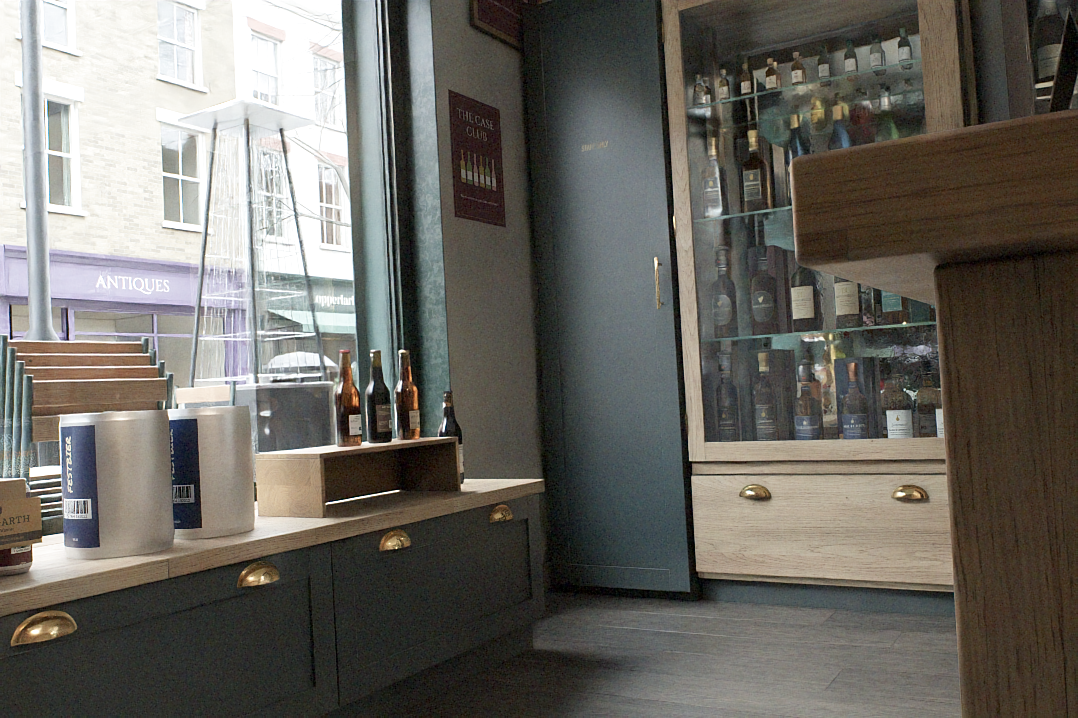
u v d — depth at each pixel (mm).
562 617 2997
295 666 1853
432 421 3035
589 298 3272
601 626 2857
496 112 3326
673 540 3101
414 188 3072
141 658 1565
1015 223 298
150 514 1659
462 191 3119
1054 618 327
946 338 345
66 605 1452
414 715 2145
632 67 3185
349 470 2364
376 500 2325
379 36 3055
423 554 2212
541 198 3362
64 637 1446
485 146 3253
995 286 337
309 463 2038
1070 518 325
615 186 3219
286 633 1839
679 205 3110
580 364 3290
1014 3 2330
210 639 1686
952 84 2676
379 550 2070
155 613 1585
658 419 3138
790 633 2658
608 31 3232
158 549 1671
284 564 1836
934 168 310
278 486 2087
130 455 1639
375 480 2444
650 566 3153
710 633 2707
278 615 1825
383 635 2076
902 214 315
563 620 2957
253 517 1900
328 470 2301
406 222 3069
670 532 3107
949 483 346
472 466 3073
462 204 3115
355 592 2010
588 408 3274
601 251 3247
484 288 3197
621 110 3207
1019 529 333
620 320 3210
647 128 3148
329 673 1919
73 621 1457
